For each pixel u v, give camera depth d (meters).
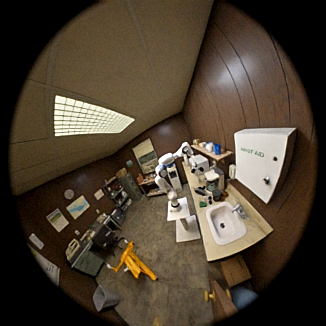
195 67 0.377
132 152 2.459
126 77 0.323
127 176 2.524
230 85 0.210
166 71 0.405
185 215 0.711
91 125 0.520
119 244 0.956
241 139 0.245
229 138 0.452
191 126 1.498
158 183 0.690
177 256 0.610
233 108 0.285
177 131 1.990
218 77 0.253
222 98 0.338
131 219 1.768
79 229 0.587
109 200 1.854
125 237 1.157
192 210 1.379
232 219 0.357
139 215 1.865
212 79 0.314
